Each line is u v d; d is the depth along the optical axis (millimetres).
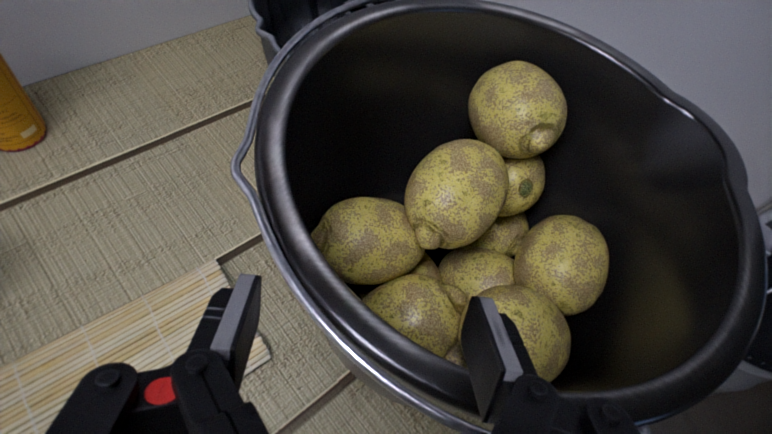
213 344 124
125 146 516
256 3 554
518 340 151
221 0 626
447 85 429
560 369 331
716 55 560
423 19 369
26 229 446
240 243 476
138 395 112
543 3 695
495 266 417
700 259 310
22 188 468
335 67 338
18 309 406
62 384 374
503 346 142
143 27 581
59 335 400
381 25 352
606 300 388
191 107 562
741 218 296
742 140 583
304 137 328
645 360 274
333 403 408
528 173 395
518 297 324
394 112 434
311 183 373
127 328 404
